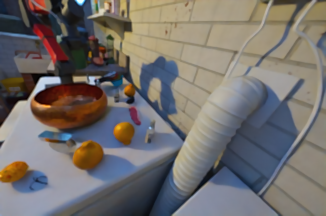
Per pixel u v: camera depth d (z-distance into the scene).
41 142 0.347
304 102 0.241
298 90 0.246
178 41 0.512
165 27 0.570
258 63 0.294
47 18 0.592
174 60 0.551
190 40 0.458
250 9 0.292
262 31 0.279
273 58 0.270
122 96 0.682
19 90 1.766
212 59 0.394
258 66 0.295
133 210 0.475
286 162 0.278
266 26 0.272
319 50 0.217
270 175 0.307
